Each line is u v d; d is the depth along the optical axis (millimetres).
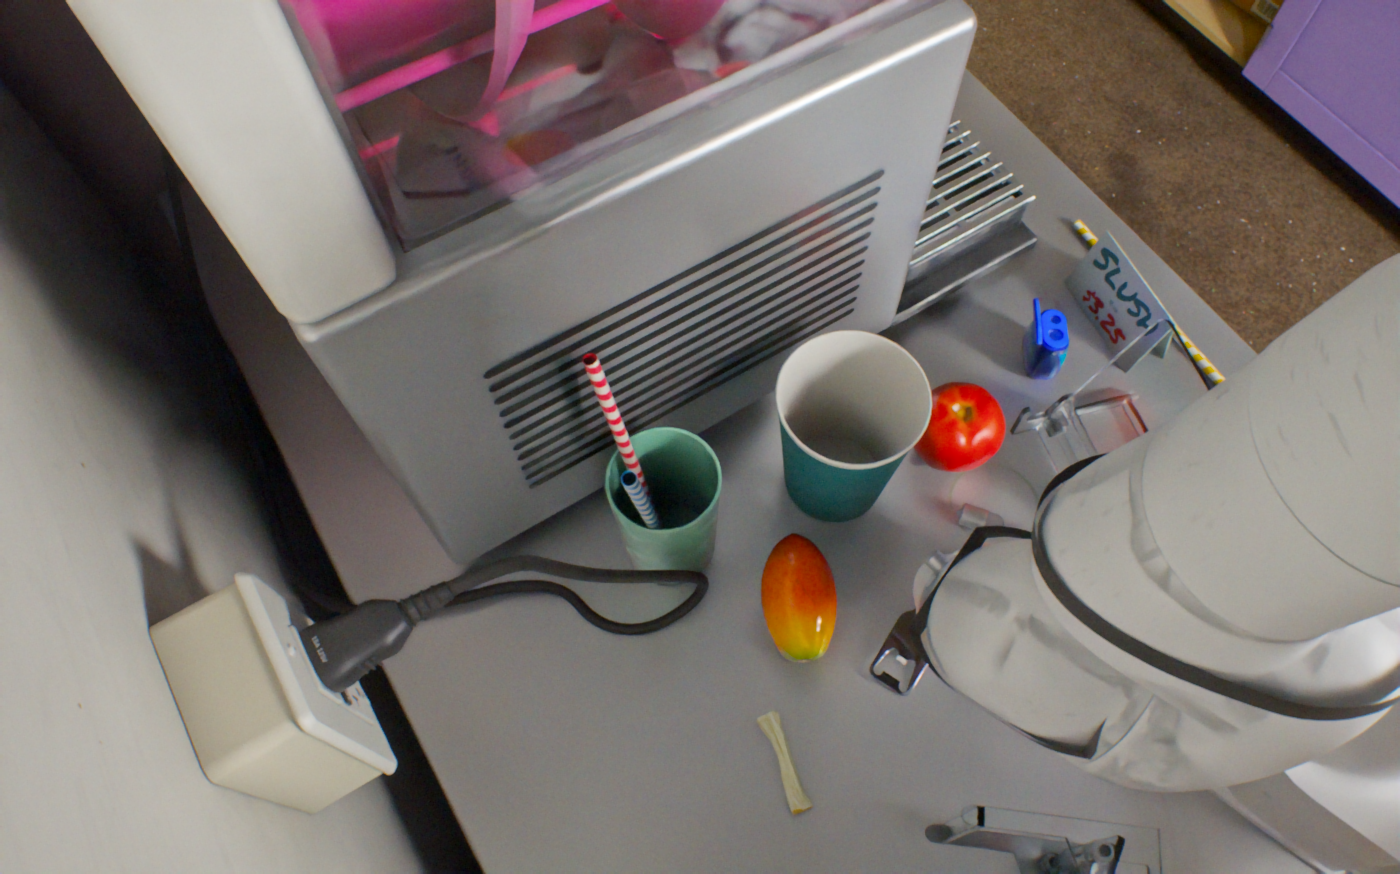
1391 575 250
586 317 507
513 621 664
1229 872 597
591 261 472
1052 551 350
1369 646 313
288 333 764
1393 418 225
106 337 583
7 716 267
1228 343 765
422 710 638
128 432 522
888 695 644
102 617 363
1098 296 761
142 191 831
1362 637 313
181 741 371
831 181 535
